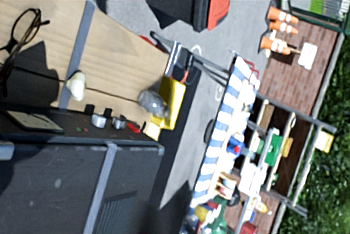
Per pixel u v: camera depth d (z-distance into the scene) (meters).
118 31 0.702
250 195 3.706
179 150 3.223
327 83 5.238
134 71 0.805
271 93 5.596
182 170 3.486
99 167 0.542
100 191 0.563
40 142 0.424
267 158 3.752
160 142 2.765
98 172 0.544
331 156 5.424
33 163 0.408
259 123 5.199
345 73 5.499
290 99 5.435
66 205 0.495
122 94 0.789
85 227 0.556
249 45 4.322
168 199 3.378
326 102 5.713
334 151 5.485
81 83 0.591
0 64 0.487
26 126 0.418
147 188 0.741
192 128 3.359
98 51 0.665
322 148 4.789
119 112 0.802
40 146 0.414
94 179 0.540
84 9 0.595
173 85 0.989
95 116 0.606
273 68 5.613
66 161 0.463
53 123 0.485
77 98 0.605
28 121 0.440
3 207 0.388
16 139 0.390
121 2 1.760
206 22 1.725
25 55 0.516
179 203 0.069
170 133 2.895
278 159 5.082
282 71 5.534
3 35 0.473
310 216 5.444
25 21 0.497
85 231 0.560
